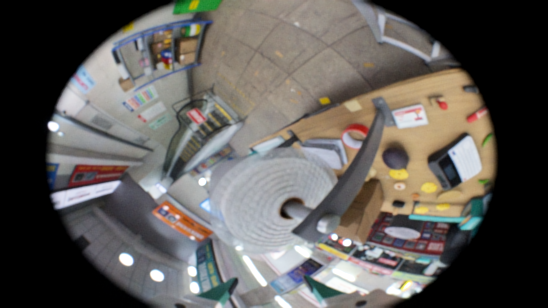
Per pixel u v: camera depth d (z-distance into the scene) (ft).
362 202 1.264
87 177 3.655
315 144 1.606
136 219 11.974
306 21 1.046
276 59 3.045
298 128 1.793
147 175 15.114
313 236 0.313
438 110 0.325
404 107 0.585
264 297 3.992
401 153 0.769
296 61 2.778
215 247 15.169
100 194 6.910
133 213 11.987
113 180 9.855
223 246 16.231
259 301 3.364
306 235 0.301
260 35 2.150
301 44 2.046
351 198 0.403
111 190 10.044
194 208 17.856
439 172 0.504
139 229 11.613
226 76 5.299
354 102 0.929
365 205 1.194
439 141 0.463
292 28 1.497
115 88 2.425
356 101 0.905
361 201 1.289
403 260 2.046
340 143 1.418
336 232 1.775
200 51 4.048
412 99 0.479
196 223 17.295
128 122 6.438
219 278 7.463
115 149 7.143
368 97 0.786
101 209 6.879
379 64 1.402
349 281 6.295
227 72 4.954
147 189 22.969
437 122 0.397
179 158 17.882
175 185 16.975
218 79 5.913
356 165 0.428
